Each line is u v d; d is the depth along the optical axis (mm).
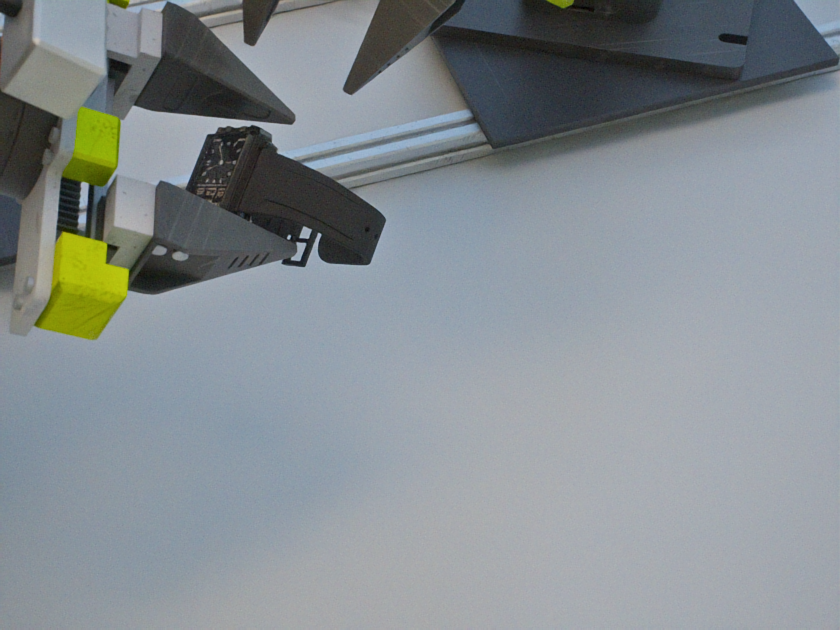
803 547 738
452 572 726
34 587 718
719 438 777
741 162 900
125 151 897
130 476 756
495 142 870
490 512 747
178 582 720
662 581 725
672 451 771
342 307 826
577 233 863
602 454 769
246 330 815
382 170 880
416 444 771
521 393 792
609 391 794
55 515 742
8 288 830
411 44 628
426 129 885
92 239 554
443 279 840
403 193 880
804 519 748
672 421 783
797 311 830
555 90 897
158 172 887
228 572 724
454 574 725
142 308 823
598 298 833
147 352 805
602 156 901
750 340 817
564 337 816
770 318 826
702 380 799
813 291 839
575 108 887
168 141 903
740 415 786
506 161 898
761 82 909
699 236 863
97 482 754
